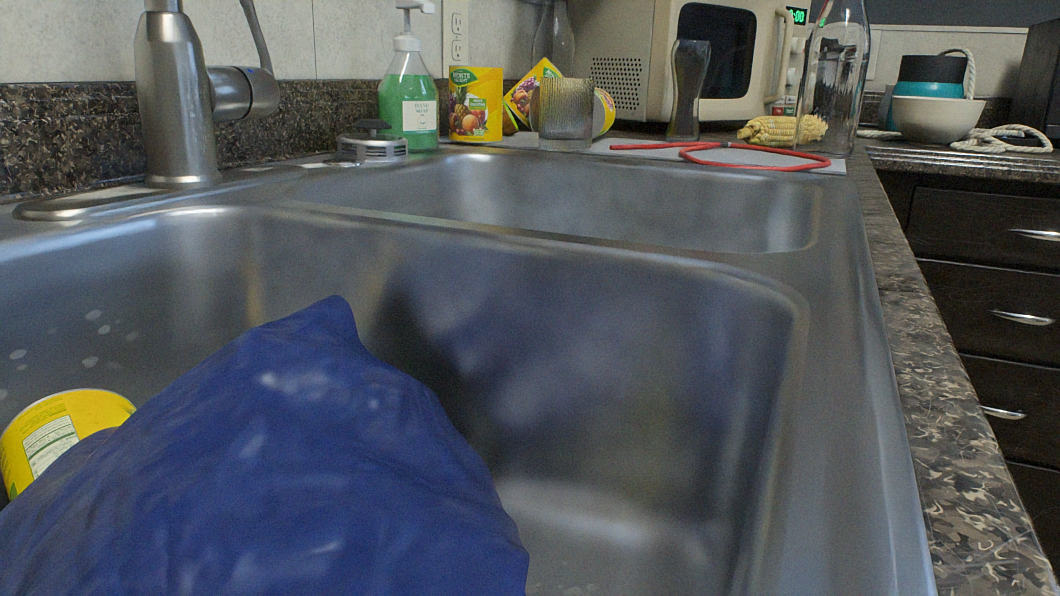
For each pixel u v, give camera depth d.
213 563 0.248
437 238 0.453
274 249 0.508
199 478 0.282
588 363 0.433
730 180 0.752
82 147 0.546
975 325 1.202
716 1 1.217
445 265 0.456
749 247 0.761
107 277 0.444
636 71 1.222
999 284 1.169
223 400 0.322
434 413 0.408
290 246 0.503
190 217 0.490
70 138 0.536
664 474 0.430
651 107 1.211
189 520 0.261
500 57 1.237
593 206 0.819
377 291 0.482
